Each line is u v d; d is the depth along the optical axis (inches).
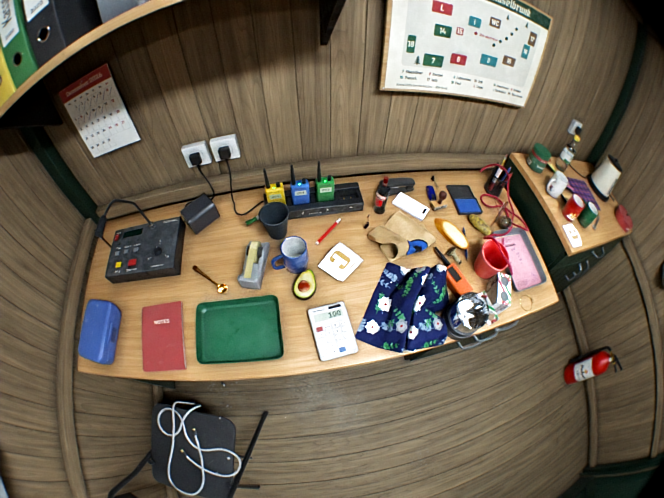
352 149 36.88
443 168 39.73
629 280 30.02
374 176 40.08
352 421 47.75
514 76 23.98
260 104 28.86
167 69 21.96
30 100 13.59
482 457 39.52
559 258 29.32
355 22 20.94
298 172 37.51
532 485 30.88
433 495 36.63
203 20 18.26
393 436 45.38
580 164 36.90
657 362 14.74
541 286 29.67
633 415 17.24
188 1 15.80
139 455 32.63
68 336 25.67
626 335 29.09
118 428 30.74
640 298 25.62
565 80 23.25
